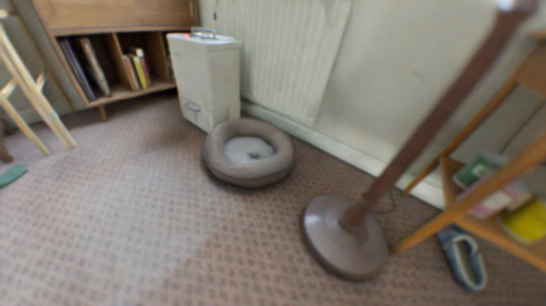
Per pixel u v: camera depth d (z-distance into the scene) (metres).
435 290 0.469
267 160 0.680
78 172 0.706
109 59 1.114
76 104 1.092
